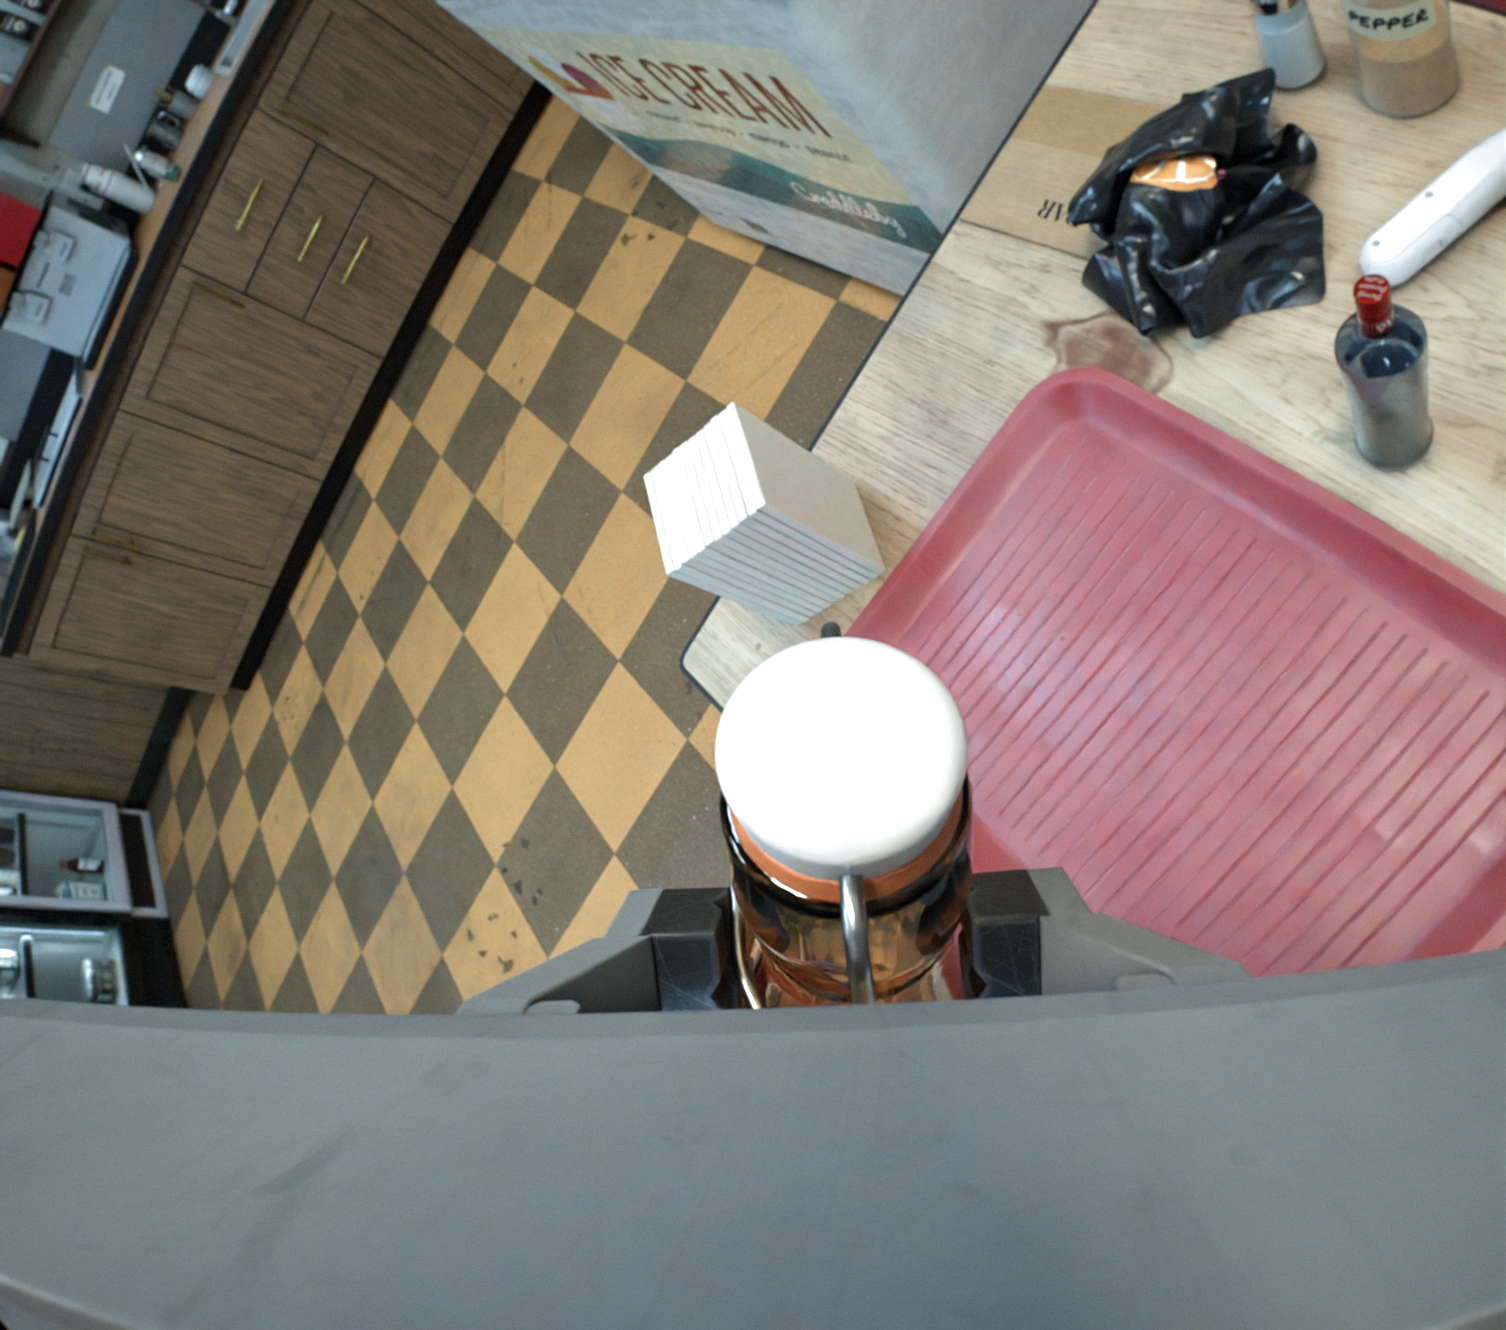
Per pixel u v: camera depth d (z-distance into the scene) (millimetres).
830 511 612
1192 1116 54
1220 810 466
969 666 582
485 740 2236
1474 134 441
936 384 652
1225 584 490
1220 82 515
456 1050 70
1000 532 589
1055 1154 53
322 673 2952
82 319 2554
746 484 548
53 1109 62
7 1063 68
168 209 2327
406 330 3015
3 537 2908
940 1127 56
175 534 2848
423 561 2654
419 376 2973
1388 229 442
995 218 645
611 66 1257
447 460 2699
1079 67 629
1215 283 499
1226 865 458
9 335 2713
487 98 2685
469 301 2859
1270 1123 52
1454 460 427
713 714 1750
